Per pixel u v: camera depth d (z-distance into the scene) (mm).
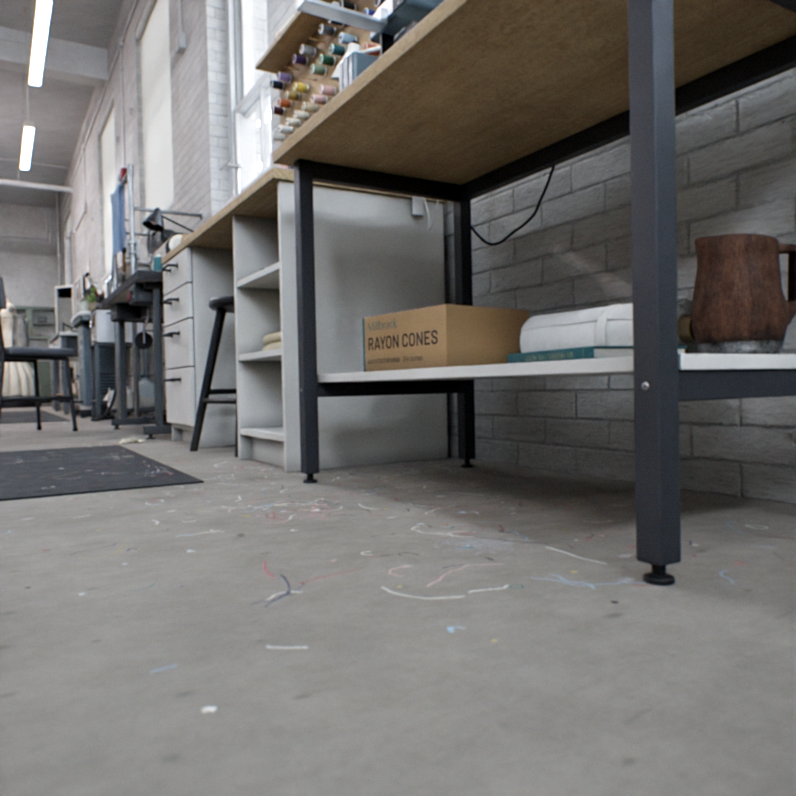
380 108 1298
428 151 1543
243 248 2153
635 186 751
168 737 441
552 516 1138
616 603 687
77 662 566
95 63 7832
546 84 1209
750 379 823
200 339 2617
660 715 456
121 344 4006
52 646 603
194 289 2605
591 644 582
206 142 4392
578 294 1631
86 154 9872
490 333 1422
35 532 1096
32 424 4820
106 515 1233
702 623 626
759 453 1253
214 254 2643
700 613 653
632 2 748
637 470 759
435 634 613
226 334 2669
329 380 1547
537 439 1769
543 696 487
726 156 1293
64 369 6786
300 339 1589
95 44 7775
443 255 2058
